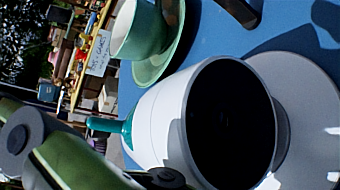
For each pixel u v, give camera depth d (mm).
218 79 98
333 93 104
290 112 119
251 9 166
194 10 262
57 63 2756
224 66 102
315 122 107
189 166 81
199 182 82
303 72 122
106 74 3175
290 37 143
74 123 2560
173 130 85
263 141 107
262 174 102
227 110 95
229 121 95
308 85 116
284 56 137
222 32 209
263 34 166
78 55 2001
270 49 157
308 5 134
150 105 106
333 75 112
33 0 9413
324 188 95
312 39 128
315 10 128
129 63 418
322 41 122
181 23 242
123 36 316
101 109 2481
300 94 118
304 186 103
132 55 266
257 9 176
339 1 113
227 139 92
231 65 105
